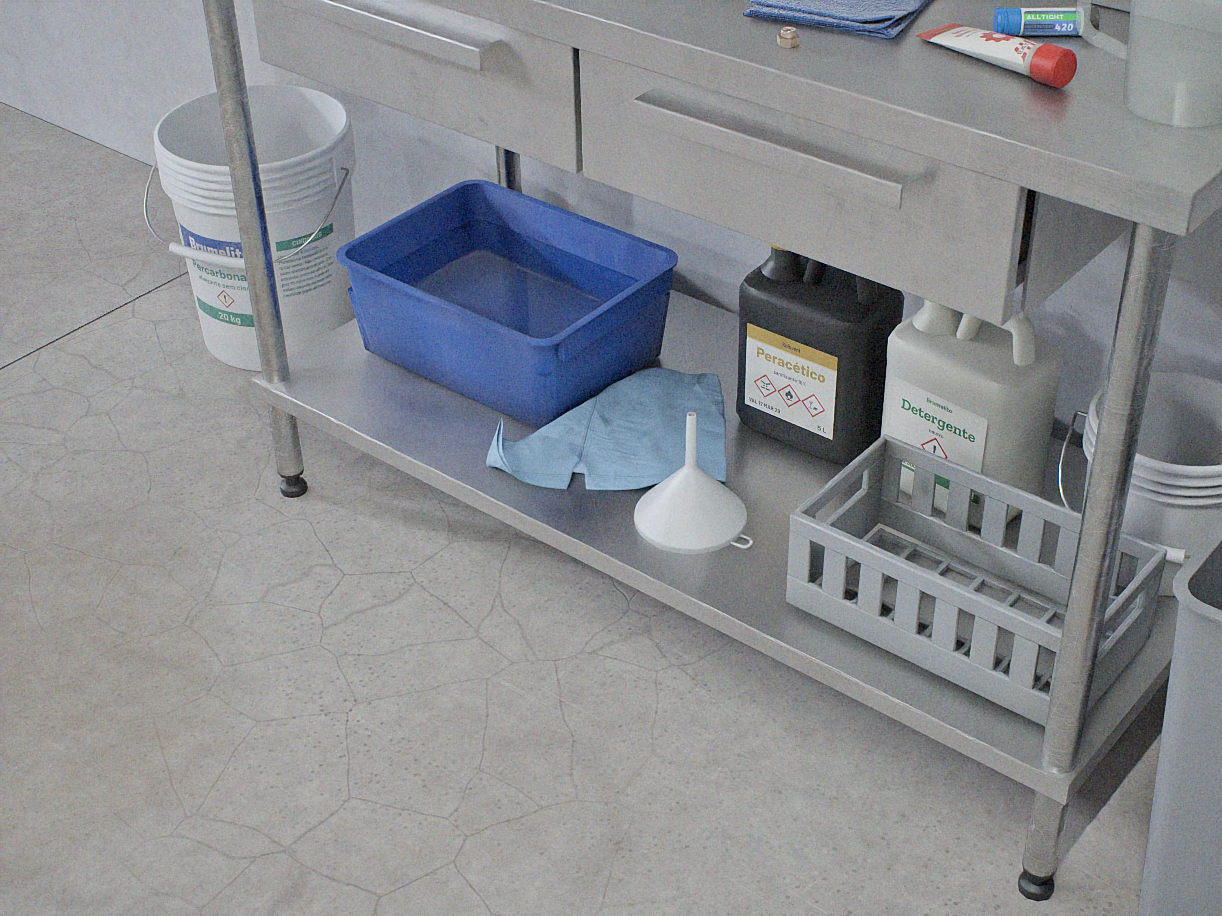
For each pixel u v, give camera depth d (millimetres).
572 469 2288
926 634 2018
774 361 2271
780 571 2129
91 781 2146
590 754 2166
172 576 2457
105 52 3394
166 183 2728
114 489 2623
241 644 2341
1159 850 1816
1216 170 1435
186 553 2497
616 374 2436
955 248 1591
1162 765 1758
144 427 2751
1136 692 1950
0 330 2991
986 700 1944
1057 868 2008
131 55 3343
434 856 2040
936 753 2156
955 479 2068
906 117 1543
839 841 2046
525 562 2467
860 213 1642
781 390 2287
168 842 2065
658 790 2116
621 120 1780
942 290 1623
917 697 1950
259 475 2644
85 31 3404
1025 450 2130
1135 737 2172
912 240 1618
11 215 3323
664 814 2085
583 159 1841
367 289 2445
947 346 2114
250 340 2833
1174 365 2205
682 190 1772
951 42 1626
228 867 2033
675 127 1692
